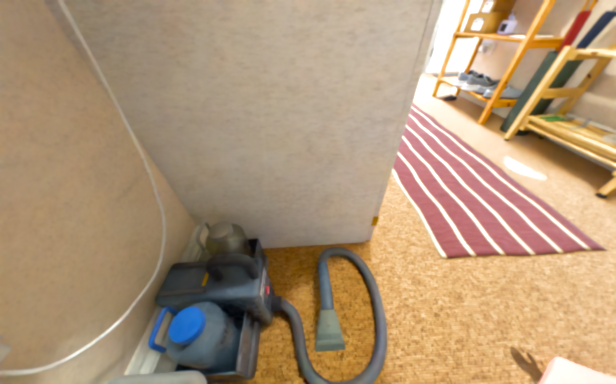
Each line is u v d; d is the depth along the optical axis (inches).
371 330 22.86
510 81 62.74
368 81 15.81
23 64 10.94
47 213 11.57
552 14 51.45
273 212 25.78
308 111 17.18
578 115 47.73
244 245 21.55
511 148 50.67
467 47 104.58
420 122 63.71
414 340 22.03
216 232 20.03
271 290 23.31
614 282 25.78
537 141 52.77
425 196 38.58
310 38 13.78
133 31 13.08
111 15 12.51
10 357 9.85
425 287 26.17
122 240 16.09
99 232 14.36
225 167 20.68
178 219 23.14
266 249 31.31
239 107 16.67
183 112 16.72
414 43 14.27
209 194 23.12
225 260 16.11
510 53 62.24
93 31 12.98
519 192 38.47
